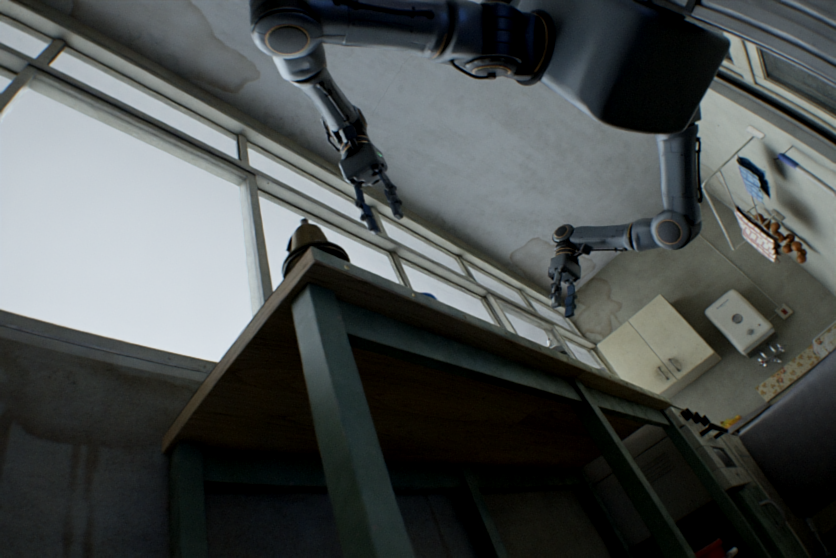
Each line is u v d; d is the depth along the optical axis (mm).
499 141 2585
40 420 581
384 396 770
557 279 1146
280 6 531
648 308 3225
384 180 809
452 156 2548
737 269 3086
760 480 1782
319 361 455
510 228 3129
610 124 679
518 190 2904
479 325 723
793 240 2409
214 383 601
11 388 579
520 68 717
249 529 693
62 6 1447
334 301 535
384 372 718
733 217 3218
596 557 1326
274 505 757
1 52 1085
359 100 2142
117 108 1322
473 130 2475
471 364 696
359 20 583
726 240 3209
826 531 1892
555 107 2547
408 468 993
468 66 705
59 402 620
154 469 656
